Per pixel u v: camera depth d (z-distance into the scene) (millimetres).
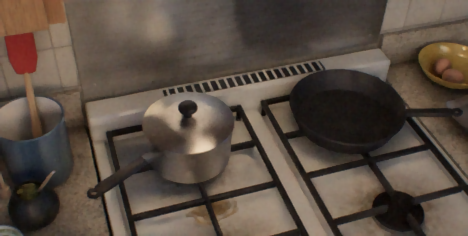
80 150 1292
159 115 1178
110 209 1167
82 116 1333
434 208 1214
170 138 1133
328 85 1416
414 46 1546
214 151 1143
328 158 1312
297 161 1244
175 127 1148
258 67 1430
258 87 1369
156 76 1339
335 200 1222
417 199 1177
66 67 1248
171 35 1279
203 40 1316
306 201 1199
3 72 1206
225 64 1384
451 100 1402
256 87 1368
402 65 1564
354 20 1427
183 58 1331
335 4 1375
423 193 1244
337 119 1341
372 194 1234
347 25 1431
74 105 1305
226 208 1196
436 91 1486
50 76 1250
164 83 1365
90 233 1127
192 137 1134
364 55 1471
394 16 1469
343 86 1420
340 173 1279
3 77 1214
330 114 1353
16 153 1118
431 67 1538
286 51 1420
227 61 1380
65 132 1171
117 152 1306
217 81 1368
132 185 1235
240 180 1255
